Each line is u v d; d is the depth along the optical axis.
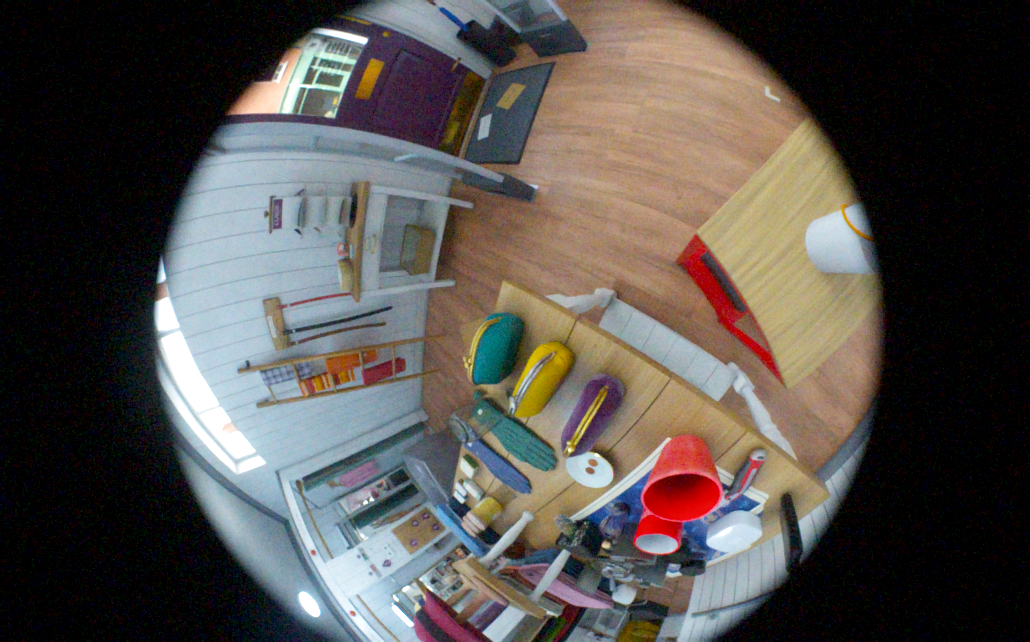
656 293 0.872
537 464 0.432
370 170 0.972
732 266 0.241
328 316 1.246
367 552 0.983
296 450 1.272
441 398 2.262
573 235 1.048
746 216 0.201
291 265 0.864
